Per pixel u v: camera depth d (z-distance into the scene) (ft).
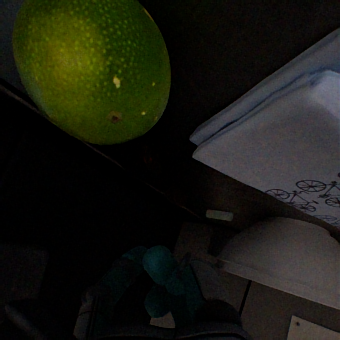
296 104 0.289
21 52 0.232
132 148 0.583
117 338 0.250
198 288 0.353
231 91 0.396
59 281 1.047
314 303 1.510
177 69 0.387
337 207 0.600
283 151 0.424
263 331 1.589
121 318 1.428
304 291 0.793
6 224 0.839
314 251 0.862
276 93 0.315
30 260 0.183
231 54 0.327
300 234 0.928
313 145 0.377
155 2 0.290
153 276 0.516
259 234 0.978
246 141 0.417
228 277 1.809
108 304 0.470
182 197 1.171
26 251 0.181
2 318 0.165
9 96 0.713
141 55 0.242
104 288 0.485
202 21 0.295
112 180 1.197
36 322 0.179
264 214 1.104
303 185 0.531
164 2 0.287
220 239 1.855
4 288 0.165
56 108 0.250
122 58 0.230
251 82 0.364
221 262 1.044
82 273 1.140
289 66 0.290
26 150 0.852
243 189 0.856
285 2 0.246
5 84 0.689
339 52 0.238
